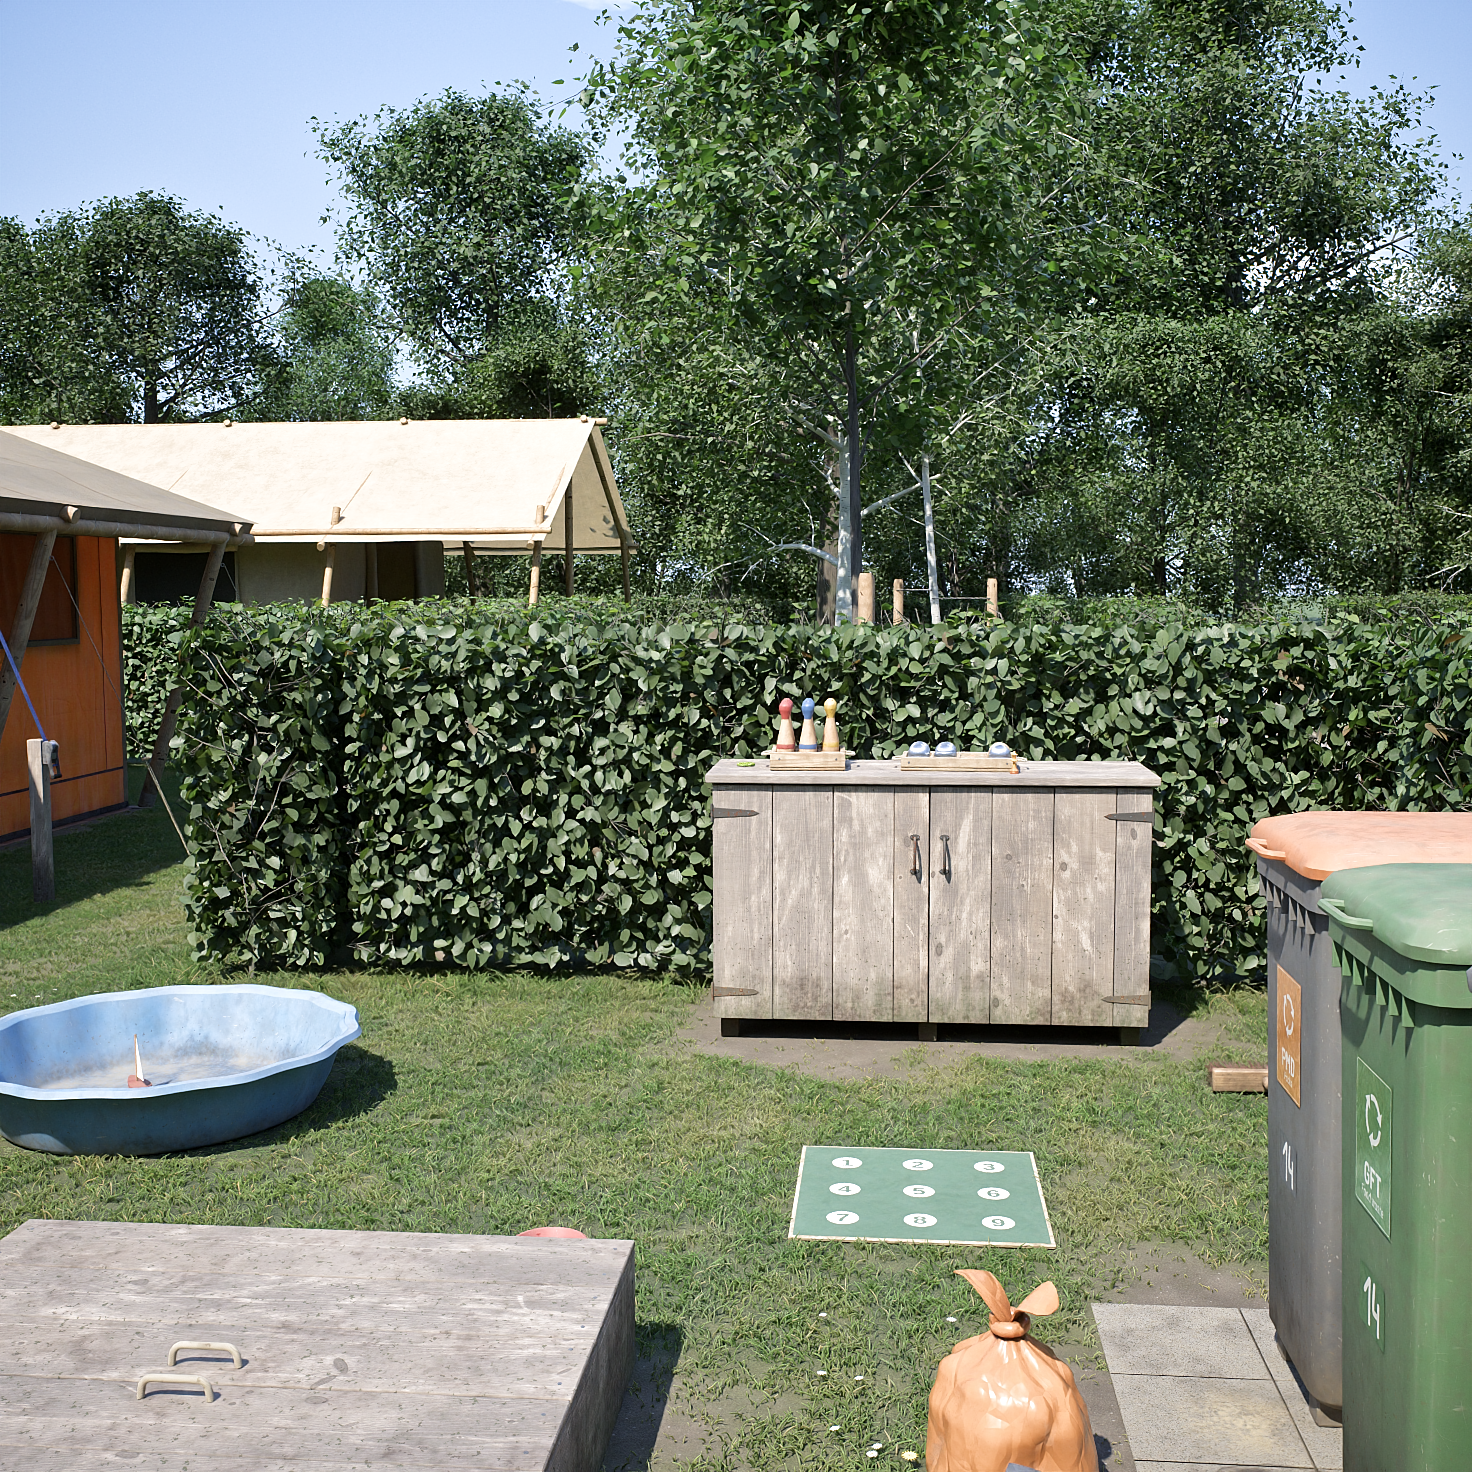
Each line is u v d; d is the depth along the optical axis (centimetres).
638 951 598.2
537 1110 446.5
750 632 582.0
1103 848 504.8
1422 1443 215.2
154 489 1114.1
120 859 872.8
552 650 589.6
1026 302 797.5
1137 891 504.9
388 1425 234.5
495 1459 225.2
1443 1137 208.7
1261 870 300.8
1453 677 473.2
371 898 595.6
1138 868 504.3
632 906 595.0
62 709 1008.5
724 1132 429.9
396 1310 272.1
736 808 514.4
